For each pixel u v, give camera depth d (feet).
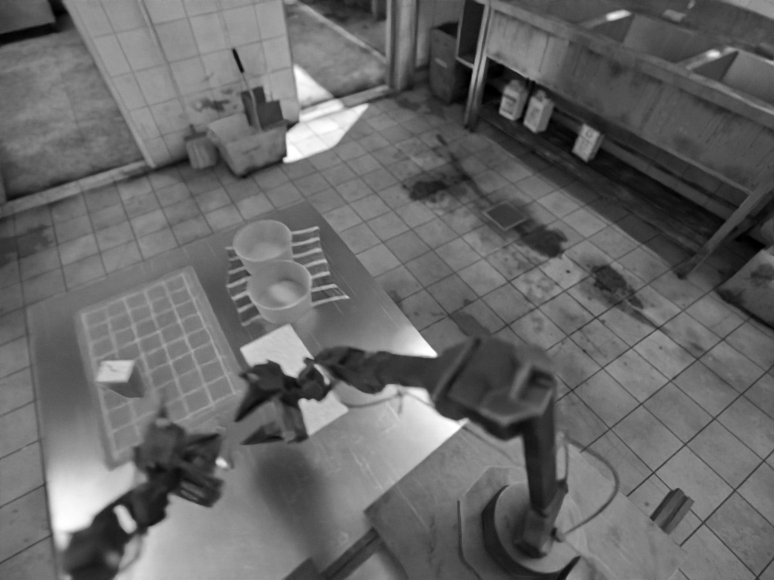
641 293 6.738
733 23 6.286
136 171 9.005
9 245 7.628
